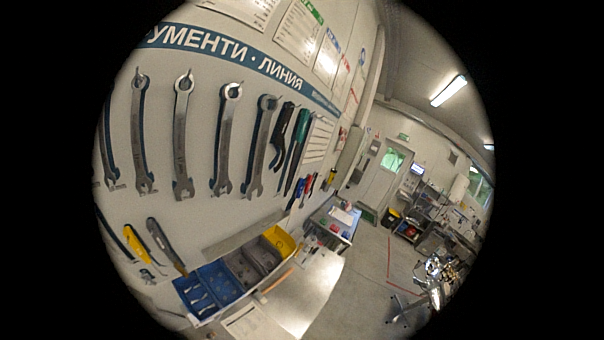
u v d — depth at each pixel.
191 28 0.058
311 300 0.464
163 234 0.159
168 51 0.059
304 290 0.518
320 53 0.286
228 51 0.127
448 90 0.640
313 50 0.261
